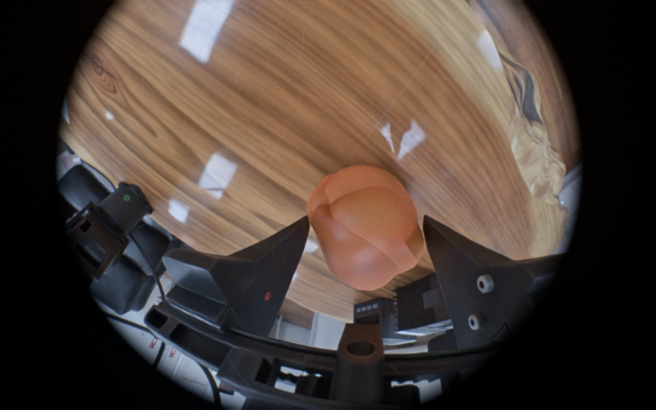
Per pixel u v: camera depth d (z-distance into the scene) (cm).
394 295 27.3
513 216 14.9
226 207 19.9
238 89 12.4
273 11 9.4
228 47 10.8
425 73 10.1
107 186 44.2
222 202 19.6
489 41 8.1
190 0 9.1
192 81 12.4
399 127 12.3
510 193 13.5
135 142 17.0
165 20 9.8
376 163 14.1
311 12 9.2
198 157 16.5
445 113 11.2
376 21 9.0
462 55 9.0
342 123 12.8
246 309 6.3
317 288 28.7
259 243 8.8
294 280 28.0
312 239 20.6
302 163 15.1
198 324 5.1
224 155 15.9
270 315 7.7
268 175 16.3
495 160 12.2
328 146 13.9
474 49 8.6
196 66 11.7
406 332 20.2
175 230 26.4
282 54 10.8
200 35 10.5
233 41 10.6
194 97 13.1
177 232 26.6
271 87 12.1
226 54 11.1
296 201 17.6
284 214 18.9
